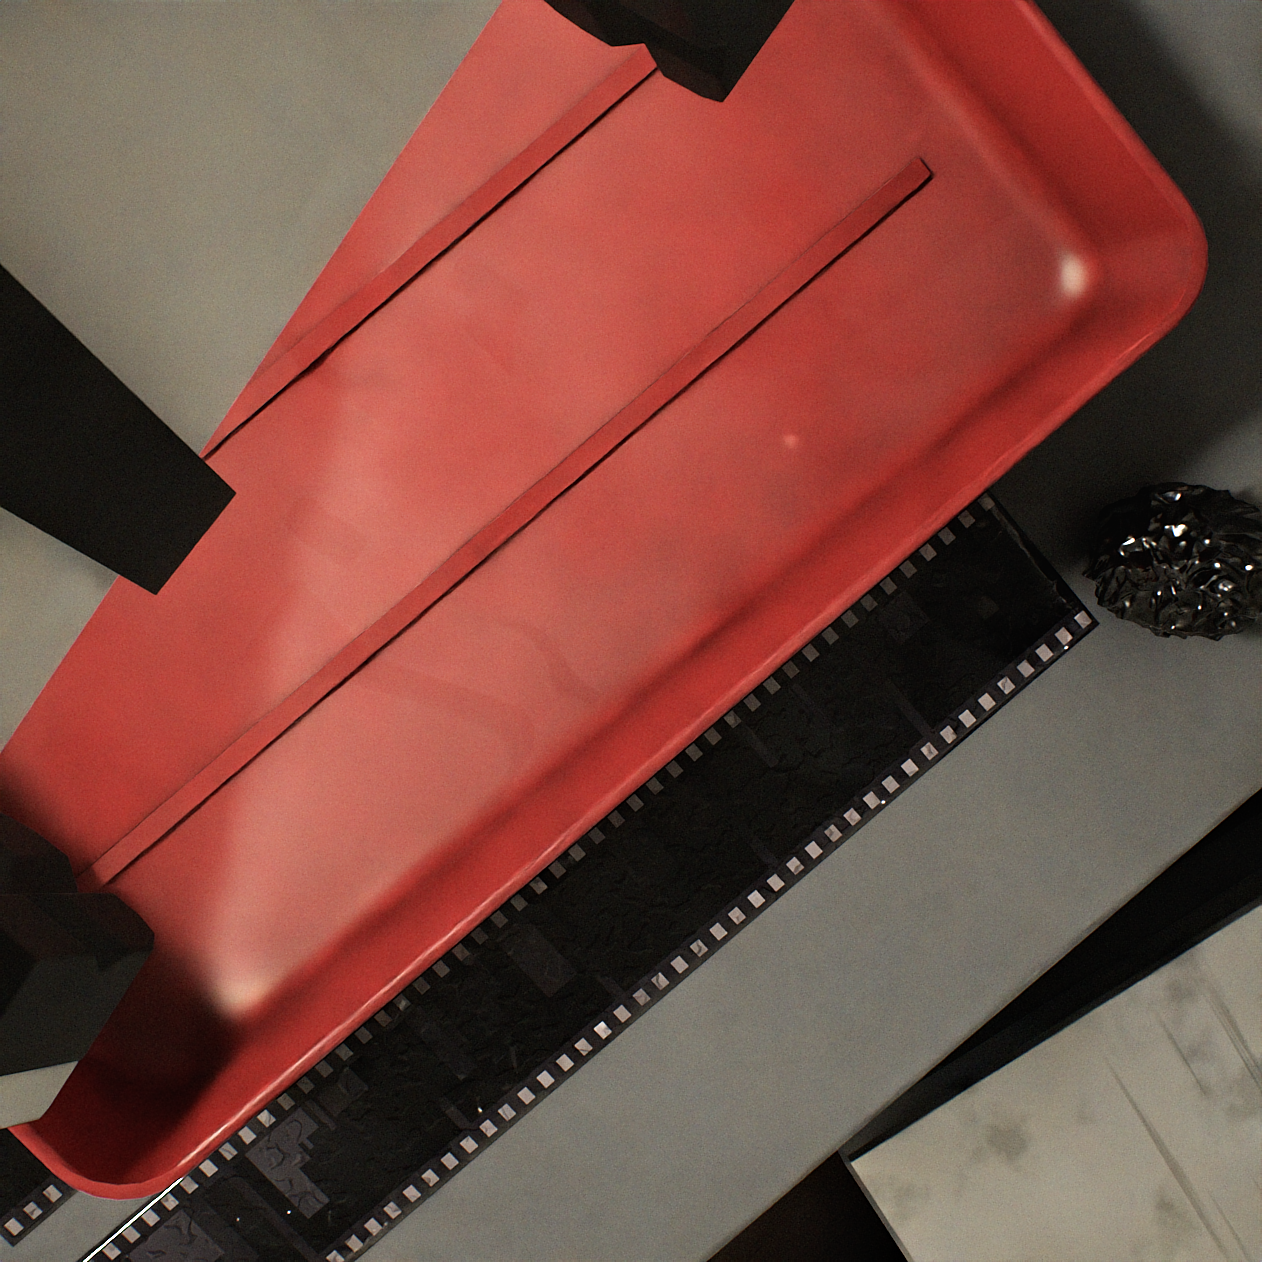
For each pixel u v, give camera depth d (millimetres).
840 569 297
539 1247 344
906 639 336
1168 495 323
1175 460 337
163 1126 307
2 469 57
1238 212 332
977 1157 461
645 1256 347
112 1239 335
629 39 126
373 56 68
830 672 335
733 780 336
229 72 62
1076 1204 466
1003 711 340
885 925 343
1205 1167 468
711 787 336
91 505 65
